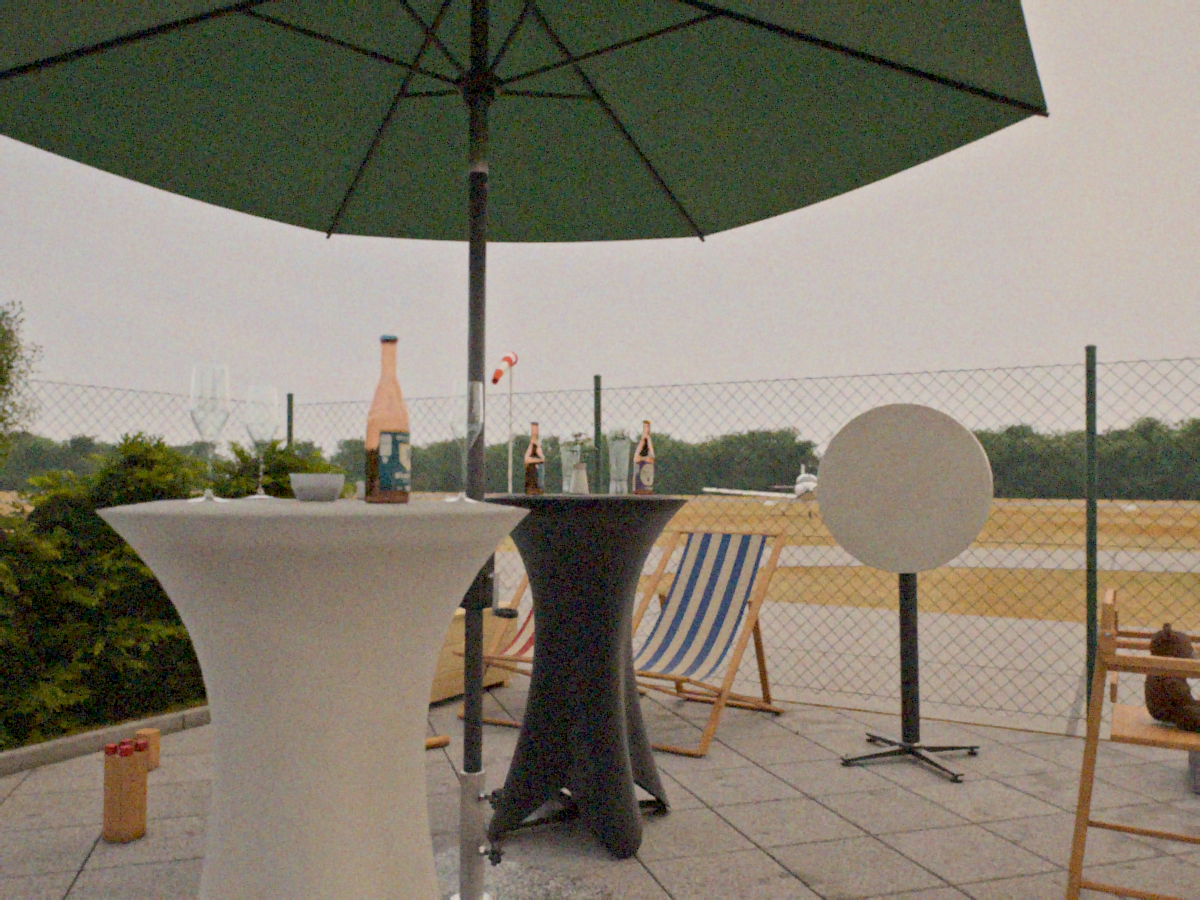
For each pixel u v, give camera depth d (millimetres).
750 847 2981
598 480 5642
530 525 2978
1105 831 3139
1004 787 3596
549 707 3058
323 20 2626
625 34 2704
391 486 1432
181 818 3208
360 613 1423
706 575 4765
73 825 3136
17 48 2356
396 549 1385
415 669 1553
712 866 2829
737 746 4142
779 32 2488
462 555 1494
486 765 3836
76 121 2716
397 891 1569
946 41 2216
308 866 1445
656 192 3514
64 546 4366
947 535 3783
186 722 4371
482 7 2468
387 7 2652
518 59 2899
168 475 4597
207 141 2963
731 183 3294
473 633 2423
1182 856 2929
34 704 4179
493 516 1471
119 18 2357
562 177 3413
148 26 2466
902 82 2556
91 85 2607
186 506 1376
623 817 2917
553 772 3031
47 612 4264
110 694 4483
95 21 2332
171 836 3043
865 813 3298
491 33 2806
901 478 3882
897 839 3055
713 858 2890
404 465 1447
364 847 1500
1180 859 2912
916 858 2899
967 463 3759
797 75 2649
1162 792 3549
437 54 2887
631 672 3193
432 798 3428
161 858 2864
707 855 2913
